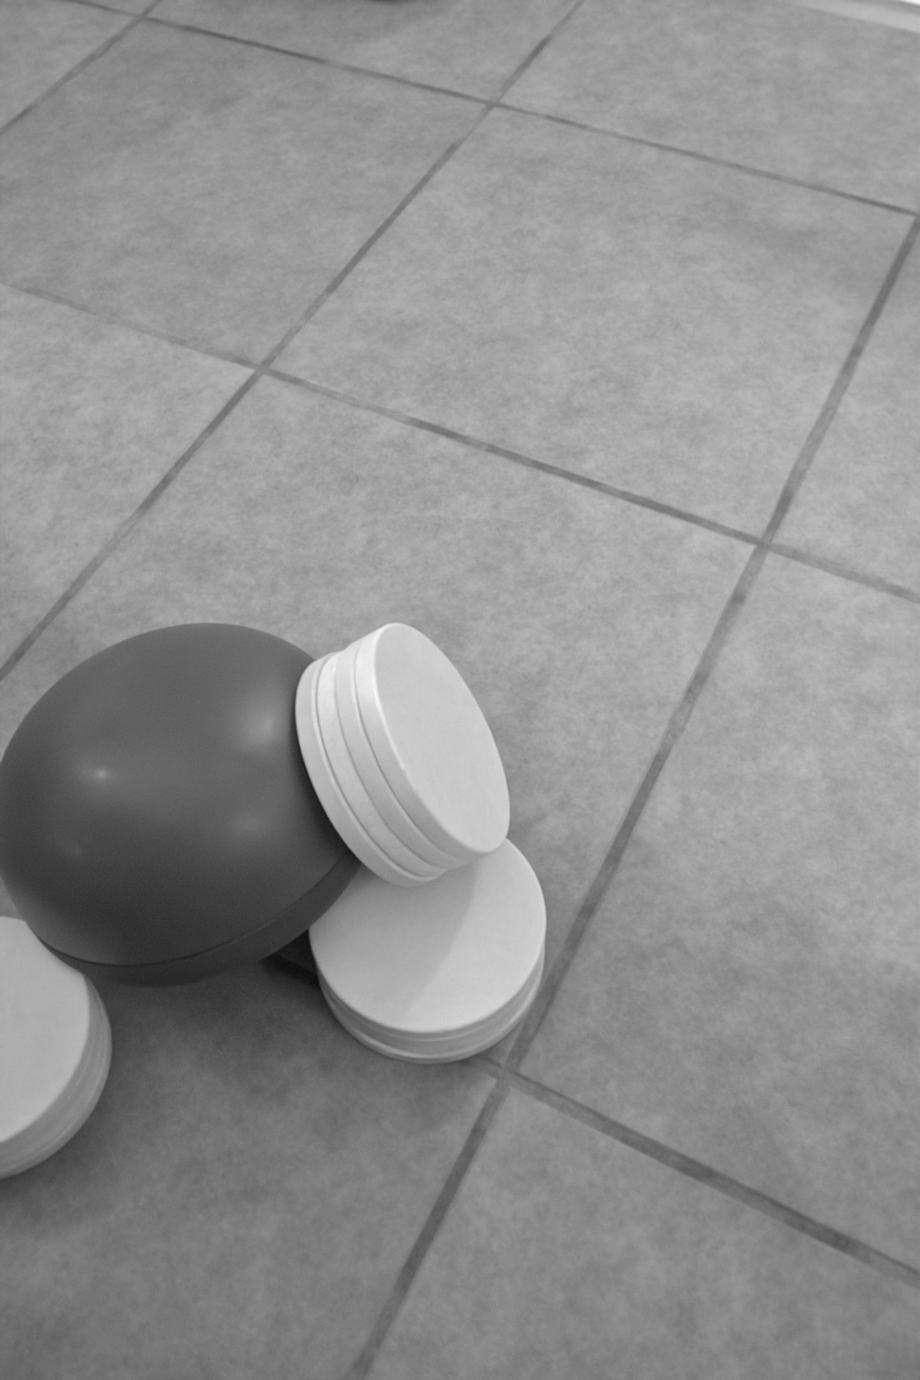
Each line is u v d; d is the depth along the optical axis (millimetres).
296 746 506
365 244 883
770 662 667
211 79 1015
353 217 901
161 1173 529
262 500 747
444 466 757
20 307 859
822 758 632
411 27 1049
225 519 740
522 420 777
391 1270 504
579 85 989
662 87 983
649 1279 498
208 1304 499
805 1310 489
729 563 706
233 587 710
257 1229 515
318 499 746
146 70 1028
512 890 556
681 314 828
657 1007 562
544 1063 550
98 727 507
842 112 955
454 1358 485
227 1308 498
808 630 678
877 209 885
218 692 511
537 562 712
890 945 574
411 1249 508
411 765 488
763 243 867
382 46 1034
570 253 868
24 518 747
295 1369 485
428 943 543
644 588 698
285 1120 540
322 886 513
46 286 871
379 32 1047
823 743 637
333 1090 547
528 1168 525
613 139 945
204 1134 538
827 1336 484
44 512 749
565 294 844
